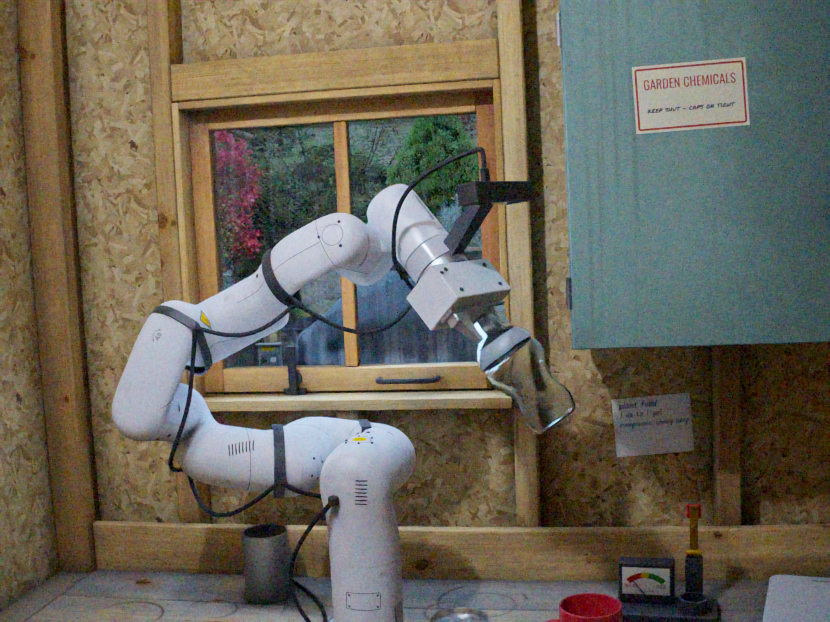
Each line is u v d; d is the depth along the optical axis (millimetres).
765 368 1562
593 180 1297
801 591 1402
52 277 1643
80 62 1710
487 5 1585
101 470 1772
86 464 1687
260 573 1510
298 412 1699
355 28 1624
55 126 1621
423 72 1548
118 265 1731
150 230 1715
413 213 1266
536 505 1579
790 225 1260
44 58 1612
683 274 1288
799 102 1244
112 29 1694
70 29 1708
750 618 1363
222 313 1311
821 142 1244
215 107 1624
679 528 1530
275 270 1259
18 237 1610
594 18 1278
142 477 1759
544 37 1574
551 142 1587
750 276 1274
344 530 1230
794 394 1558
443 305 1196
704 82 1262
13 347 1585
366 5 1617
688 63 1263
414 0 1603
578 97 1291
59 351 1653
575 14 1282
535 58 1580
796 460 1566
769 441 1571
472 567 1585
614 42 1277
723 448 1521
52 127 1620
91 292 1744
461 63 1537
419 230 1253
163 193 1637
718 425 1521
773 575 1505
